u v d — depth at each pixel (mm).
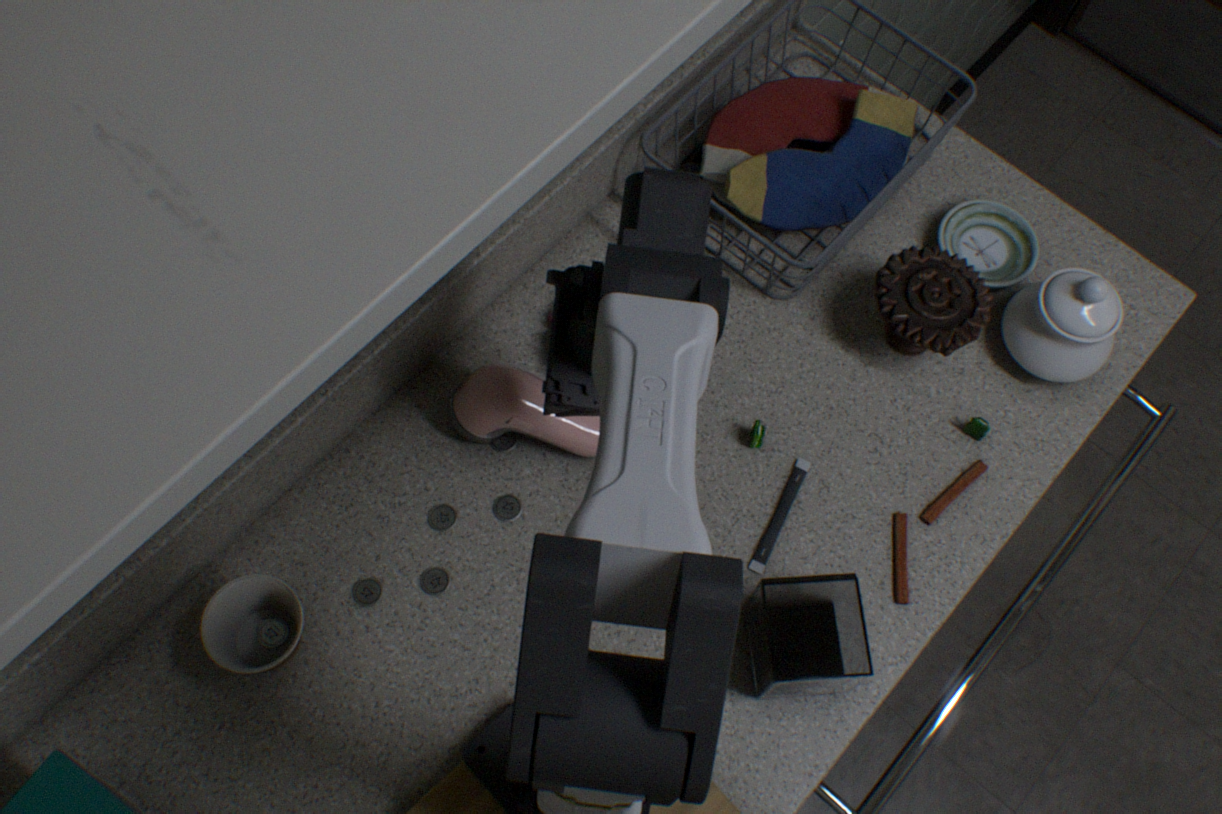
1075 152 2299
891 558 998
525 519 992
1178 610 1936
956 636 1896
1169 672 1894
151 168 385
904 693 1854
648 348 605
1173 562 1970
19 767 889
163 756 898
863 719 942
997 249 1119
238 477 899
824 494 1017
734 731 932
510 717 899
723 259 1101
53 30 405
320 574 962
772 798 913
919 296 1015
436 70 408
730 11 443
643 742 512
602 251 1101
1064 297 1005
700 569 497
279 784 895
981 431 1029
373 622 949
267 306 367
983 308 1006
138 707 912
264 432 368
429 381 1037
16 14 407
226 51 406
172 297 367
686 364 602
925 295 1008
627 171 1122
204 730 908
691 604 490
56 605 337
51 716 905
